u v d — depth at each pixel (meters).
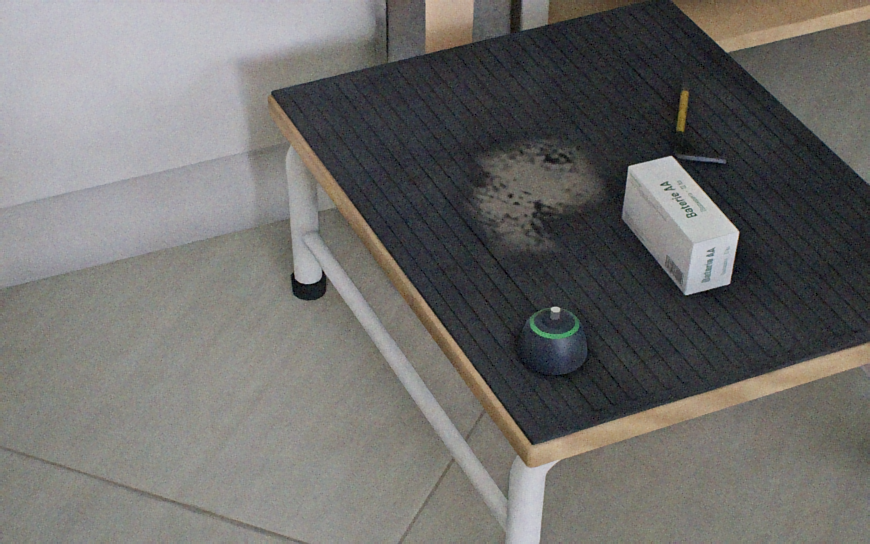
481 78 1.388
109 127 1.441
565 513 1.354
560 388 1.148
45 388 1.446
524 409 1.136
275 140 1.519
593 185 1.295
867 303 1.208
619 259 1.237
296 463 1.389
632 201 1.241
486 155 1.321
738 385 1.159
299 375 1.458
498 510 1.252
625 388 1.148
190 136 1.480
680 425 1.419
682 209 1.197
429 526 1.345
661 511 1.356
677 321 1.193
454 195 1.288
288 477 1.379
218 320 1.504
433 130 1.341
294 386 1.449
